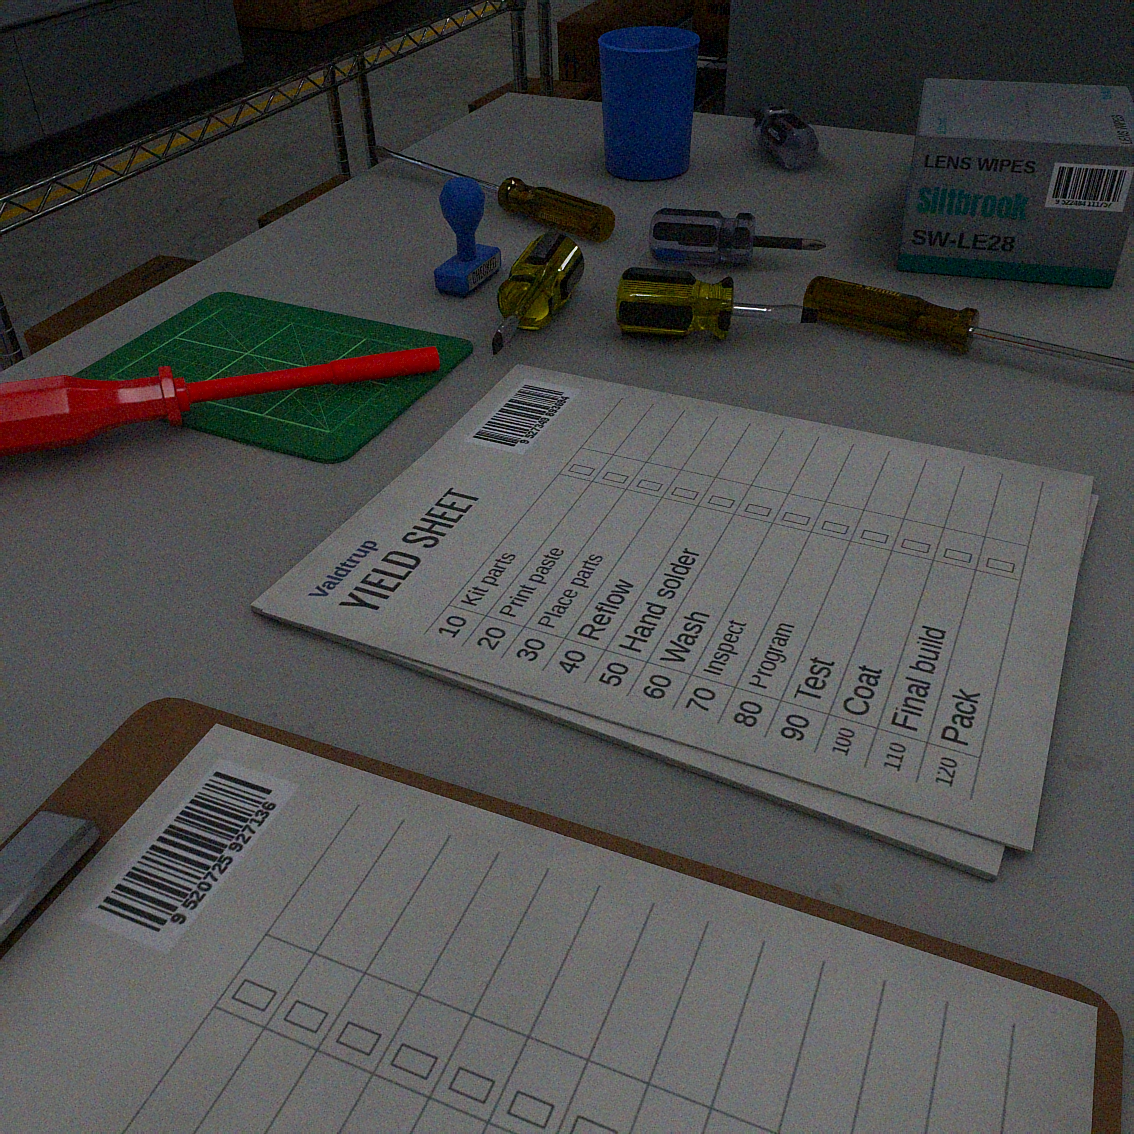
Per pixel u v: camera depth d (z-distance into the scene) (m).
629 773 0.359
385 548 0.452
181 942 0.310
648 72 0.751
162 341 0.612
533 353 0.594
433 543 0.454
